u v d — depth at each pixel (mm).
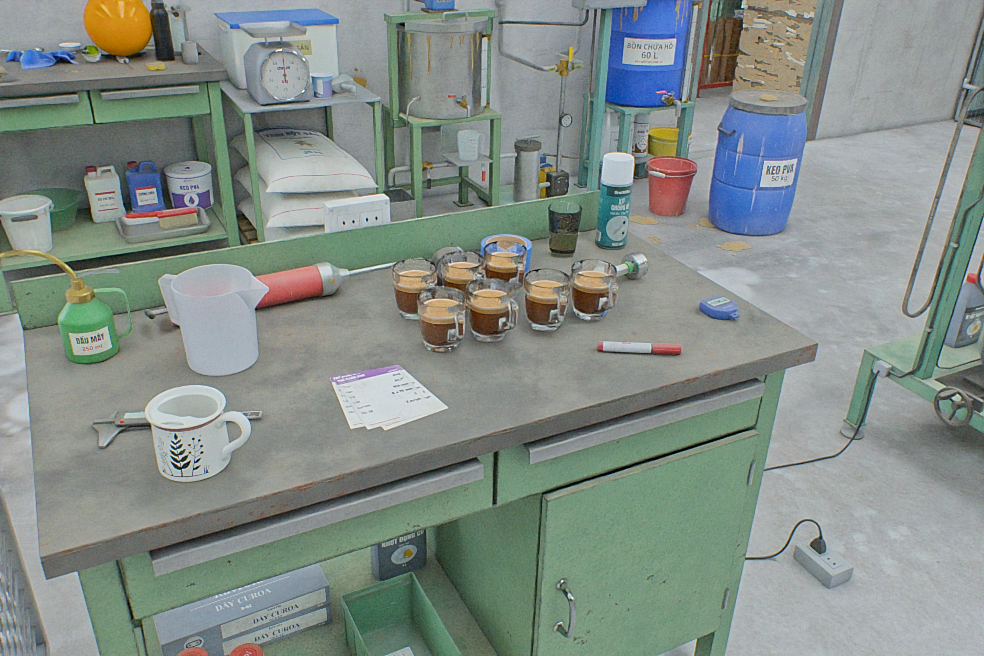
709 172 5046
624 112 4271
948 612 2078
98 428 1196
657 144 4804
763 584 2144
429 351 1417
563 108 4160
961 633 2022
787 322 3388
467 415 1255
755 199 4074
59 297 1454
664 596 1623
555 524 1392
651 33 4139
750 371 1420
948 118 6193
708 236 4167
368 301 1575
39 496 1080
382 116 4267
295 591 1701
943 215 4479
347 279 1596
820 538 2170
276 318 1509
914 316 2436
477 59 3815
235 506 1078
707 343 1460
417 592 1707
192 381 1322
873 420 2795
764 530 2318
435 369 1367
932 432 2742
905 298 2390
